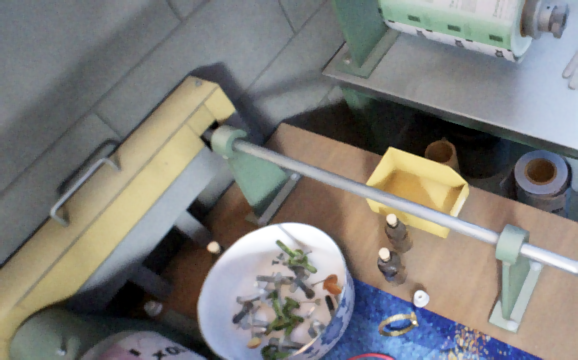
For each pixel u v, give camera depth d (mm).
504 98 1162
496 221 993
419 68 1238
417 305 912
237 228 1036
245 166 955
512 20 988
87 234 764
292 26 1142
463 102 1166
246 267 950
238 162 936
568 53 1221
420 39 1293
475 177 1884
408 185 1052
